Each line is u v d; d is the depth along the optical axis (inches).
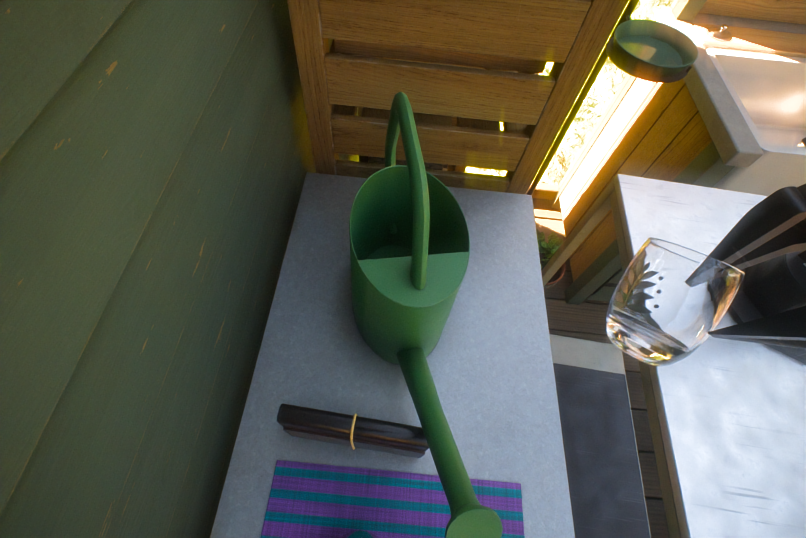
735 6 44.90
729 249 9.95
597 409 47.25
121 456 13.01
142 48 12.31
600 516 41.62
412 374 18.14
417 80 24.73
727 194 29.21
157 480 15.52
